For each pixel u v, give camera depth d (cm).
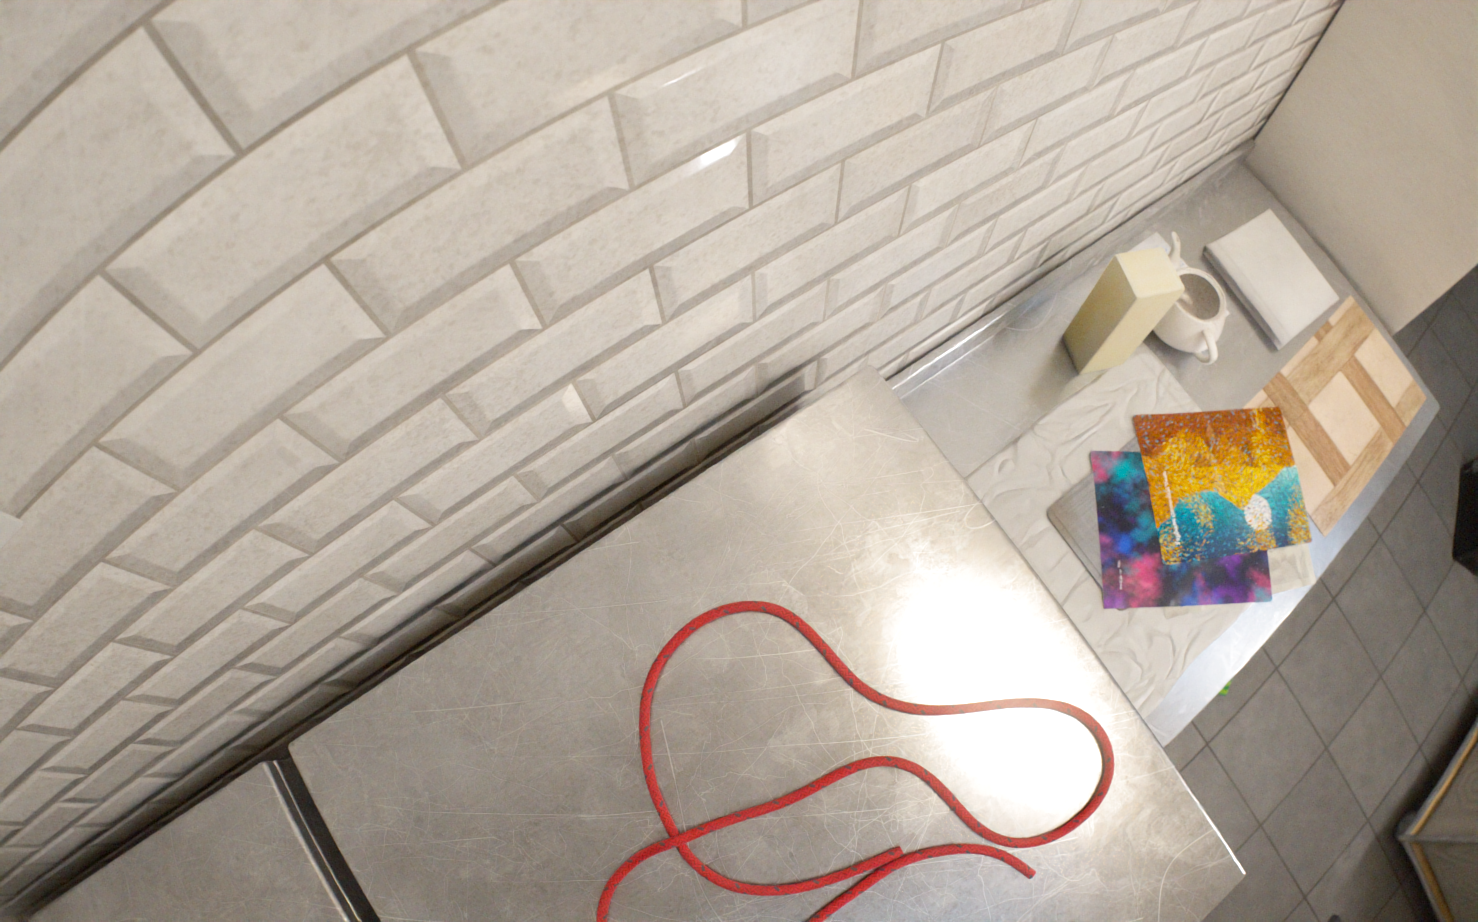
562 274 42.7
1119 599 93.0
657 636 63.8
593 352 51.7
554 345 48.1
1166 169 98.4
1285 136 109.1
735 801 59.2
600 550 66.4
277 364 33.4
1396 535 182.6
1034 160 68.6
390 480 48.4
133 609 38.9
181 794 66.6
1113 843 56.7
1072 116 65.0
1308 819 157.1
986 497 98.4
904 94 47.3
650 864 57.4
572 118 33.3
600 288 46.1
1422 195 88.7
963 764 59.7
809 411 70.4
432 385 43.3
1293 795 159.9
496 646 63.6
